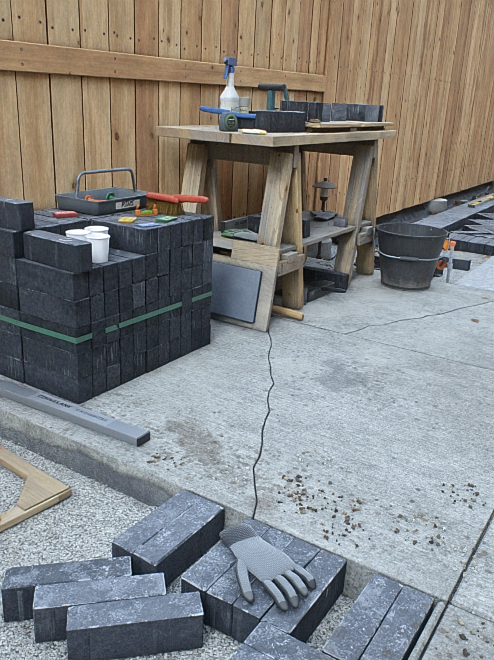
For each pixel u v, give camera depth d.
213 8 2.851
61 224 2.044
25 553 1.442
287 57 3.436
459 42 5.706
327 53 3.758
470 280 3.538
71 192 2.328
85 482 1.710
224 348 2.426
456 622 1.197
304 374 2.237
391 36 4.484
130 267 1.999
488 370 2.349
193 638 1.202
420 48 4.975
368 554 1.366
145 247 2.040
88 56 2.314
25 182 2.228
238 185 3.316
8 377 2.096
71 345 1.889
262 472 1.644
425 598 1.251
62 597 1.209
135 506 1.623
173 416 1.901
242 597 1.231
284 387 2.130
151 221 2.155
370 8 4.120
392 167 5.031
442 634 1.168
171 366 2.245
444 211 5.772
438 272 3.953
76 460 1.755
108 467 1.699
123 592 1.228
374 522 1.471
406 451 1.777
